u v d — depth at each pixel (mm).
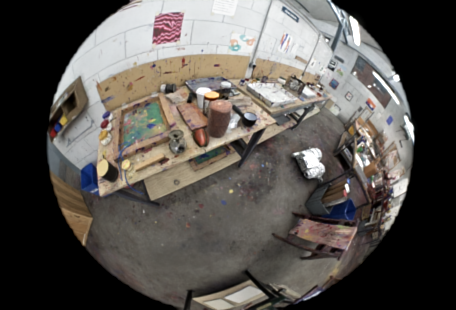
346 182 854
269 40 853
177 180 1015
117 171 376
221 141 603
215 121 501
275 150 1740
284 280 469
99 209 619
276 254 798
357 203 1244
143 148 467
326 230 593
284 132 2048
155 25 305
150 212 911
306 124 2420
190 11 322
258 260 748
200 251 767
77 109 226
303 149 1877
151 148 502
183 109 670
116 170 365
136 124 566
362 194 1399
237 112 751
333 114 3602
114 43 210
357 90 2203
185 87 900
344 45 1432
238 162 1508
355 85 2183
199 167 1117
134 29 229
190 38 561
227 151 1288
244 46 837
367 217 775
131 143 486
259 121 758
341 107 3258
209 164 1185
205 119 662
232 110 780
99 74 302
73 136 331
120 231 600
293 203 1249
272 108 901
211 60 835
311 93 1391
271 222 1076
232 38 708
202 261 685
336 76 2766
